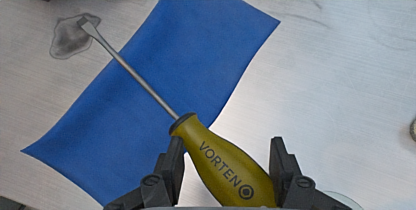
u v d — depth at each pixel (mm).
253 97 290
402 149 260
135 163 285
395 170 256
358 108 274
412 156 258
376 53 286
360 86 279
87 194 286
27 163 302
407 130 264
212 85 297
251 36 306
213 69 301
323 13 305
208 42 310
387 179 255
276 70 295
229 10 318
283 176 166
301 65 293
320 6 307
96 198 281
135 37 297
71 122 281
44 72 329
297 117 279
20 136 311
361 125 270
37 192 293
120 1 342
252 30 308
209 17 319
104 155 291
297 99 284
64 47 333
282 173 166
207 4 322
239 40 307
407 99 271
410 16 292
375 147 263
